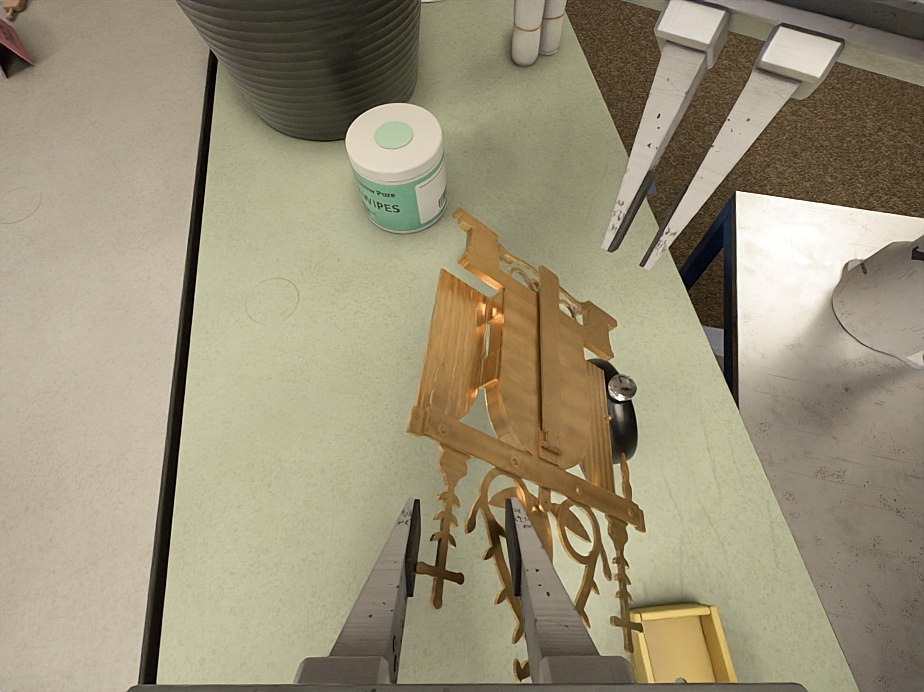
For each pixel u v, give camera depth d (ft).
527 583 0.428
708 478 1.519
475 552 1.449
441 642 1.350
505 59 2.452
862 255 2.450
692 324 1.758
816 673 1.290
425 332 1.781
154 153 2.242
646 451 1.563
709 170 0.521
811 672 1.291
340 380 1.709
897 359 2.199
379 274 1.902
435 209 1.930
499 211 2.020
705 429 1.588
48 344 1.814
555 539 1.457
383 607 0.401
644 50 6.182
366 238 1.982
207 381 1.725
